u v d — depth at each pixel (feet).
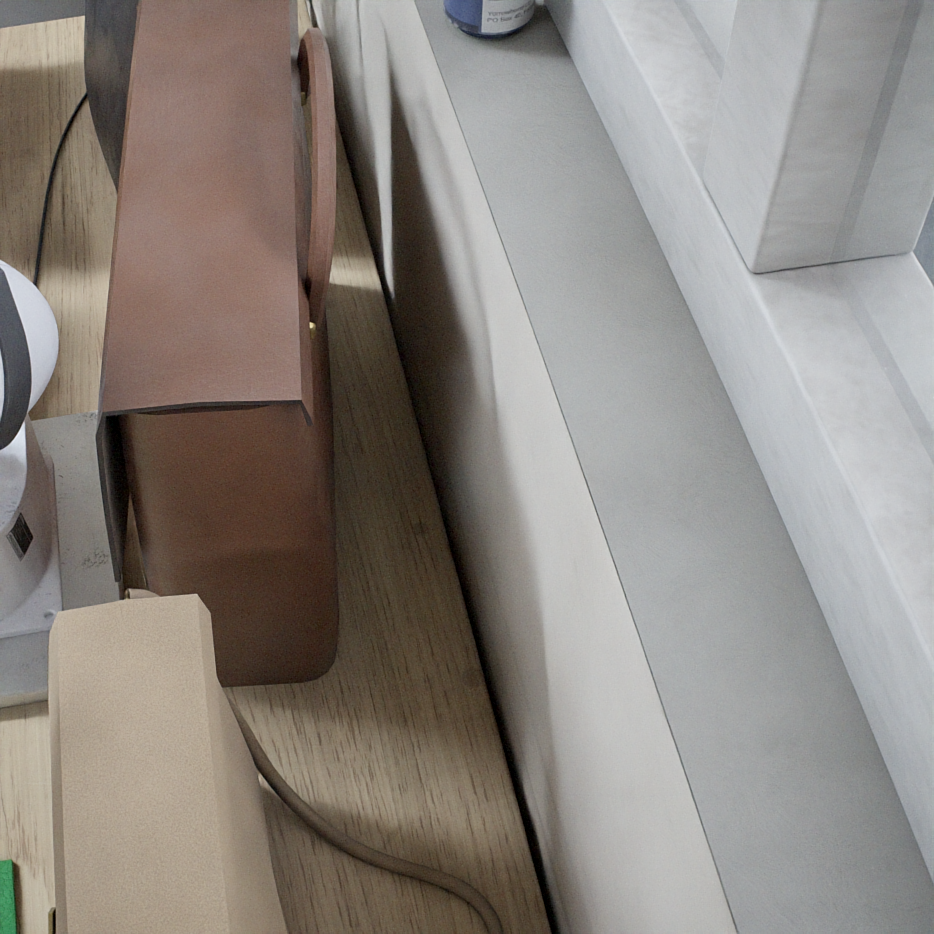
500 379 2.064
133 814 1.690
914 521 1.365
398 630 2.604
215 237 2.062
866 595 1.388
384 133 2.882
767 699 1.454
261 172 2.163
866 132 1.433
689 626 1.513
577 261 1.875
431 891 2.279
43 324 1.890
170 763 1.739
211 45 2.372
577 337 1.786
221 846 1.677
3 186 3.410
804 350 1.513
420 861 2.314
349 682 2.534
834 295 1.567
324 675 2.543
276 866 2.307
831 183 1.485
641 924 1.683
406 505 2.787
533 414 1.873
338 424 2.920
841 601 1.454
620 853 1.745
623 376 1.744
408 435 2.901
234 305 1.975
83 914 1.613
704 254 1.713
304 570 2.224
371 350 3.052
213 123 2.234
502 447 2.133
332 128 2.084
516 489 2.074
